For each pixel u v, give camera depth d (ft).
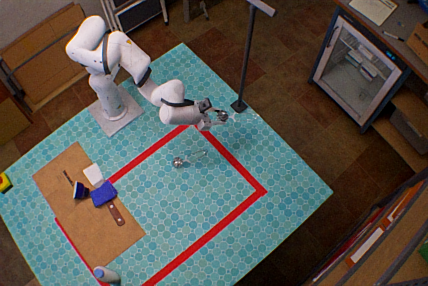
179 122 4.216
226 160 5.342
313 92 8.795
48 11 7.250
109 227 4.901
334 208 7.627
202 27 9.575
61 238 4.825
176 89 4.088
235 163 5.324
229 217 5.005
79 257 4.727
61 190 5.097
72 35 8.013
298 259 7.188
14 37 7.067
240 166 5.306
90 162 5.283
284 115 8.519
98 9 8.309
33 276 6.897
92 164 5.271
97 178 5.173
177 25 9.600
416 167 7.361
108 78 4.719
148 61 3.936
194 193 5.138
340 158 8.099
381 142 8.279
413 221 4.394
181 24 9.615
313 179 5.237
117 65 4.837
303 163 5.336
